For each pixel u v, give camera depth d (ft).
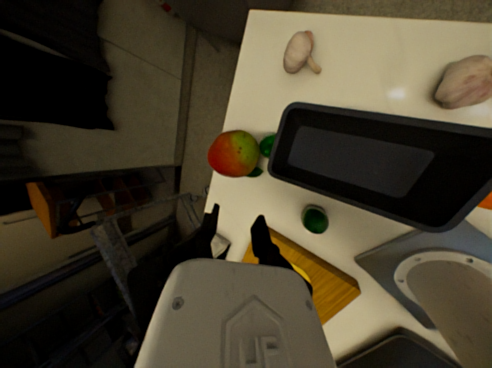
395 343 0.979
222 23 2.169
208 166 4.983
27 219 5.249
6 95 2.029
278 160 0.866
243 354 0.191
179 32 3.555
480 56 0.491
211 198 1.442
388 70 0.673
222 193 1.356
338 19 0.704
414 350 0.935
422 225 0.580
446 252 0.695
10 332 3.392
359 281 0.985
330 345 1.238
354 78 0.733
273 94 0.928
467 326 0.500
